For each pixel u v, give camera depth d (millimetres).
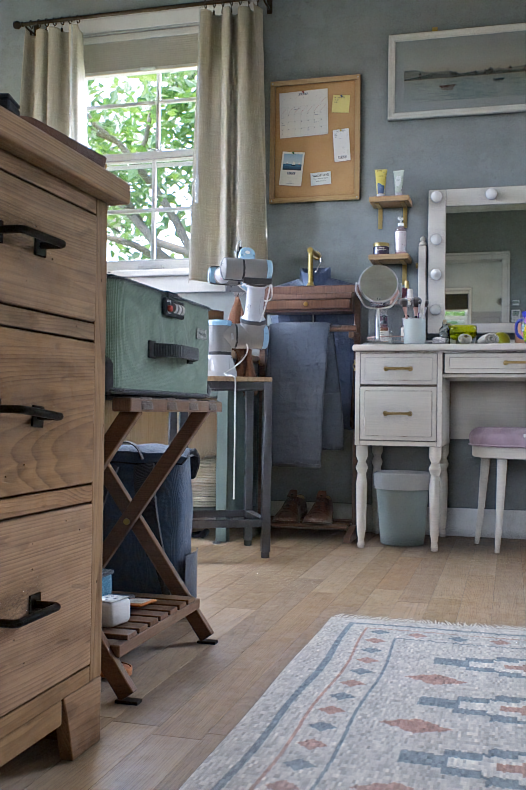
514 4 3687
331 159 3873
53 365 1213
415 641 1964
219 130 3948
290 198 3910
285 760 1286
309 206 3904
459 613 2270
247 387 3076
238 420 3610
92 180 1262
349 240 3855
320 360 3533
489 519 3666
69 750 1279
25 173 1145
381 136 3825
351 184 3848
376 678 1687
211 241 3941
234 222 3926
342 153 3859
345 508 3828
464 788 1196
